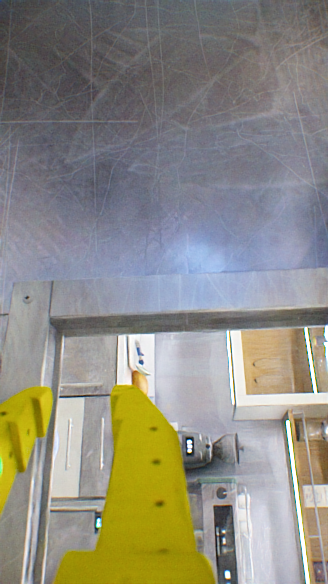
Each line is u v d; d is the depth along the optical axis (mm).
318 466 2471
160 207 231
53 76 276
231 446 2539
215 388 2683
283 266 212
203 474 2486
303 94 258
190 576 54
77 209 233
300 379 2672
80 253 222
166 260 218
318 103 254
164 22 291
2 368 197
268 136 246
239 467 2490
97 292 210
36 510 189
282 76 265
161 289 208
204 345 2799
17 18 302
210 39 282
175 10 296
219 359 2756
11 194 240
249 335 2805
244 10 292
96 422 2050
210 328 224
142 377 2335
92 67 278
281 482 2446
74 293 210
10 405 107
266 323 223
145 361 2768
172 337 2833
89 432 2033
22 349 200
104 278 213
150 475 85
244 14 290
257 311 213
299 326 222
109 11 299
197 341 2812
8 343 202
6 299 214
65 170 245
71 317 215
